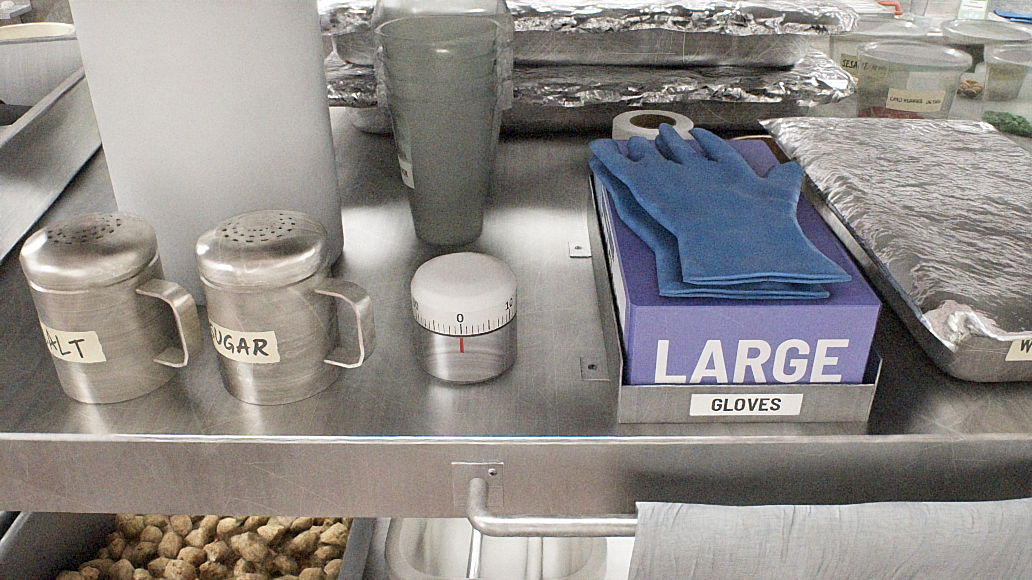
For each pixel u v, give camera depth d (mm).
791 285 438
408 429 458
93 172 805
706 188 524
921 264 477
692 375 449
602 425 459
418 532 965
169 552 963
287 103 536
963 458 452
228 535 1021
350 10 806
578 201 728
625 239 497
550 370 506
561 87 819
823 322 432
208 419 466
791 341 438
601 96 820
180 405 478
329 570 919
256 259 436
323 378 485
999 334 425
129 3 474
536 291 590
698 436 450
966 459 453
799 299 434
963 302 438
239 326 451
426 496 469
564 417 466
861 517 423
